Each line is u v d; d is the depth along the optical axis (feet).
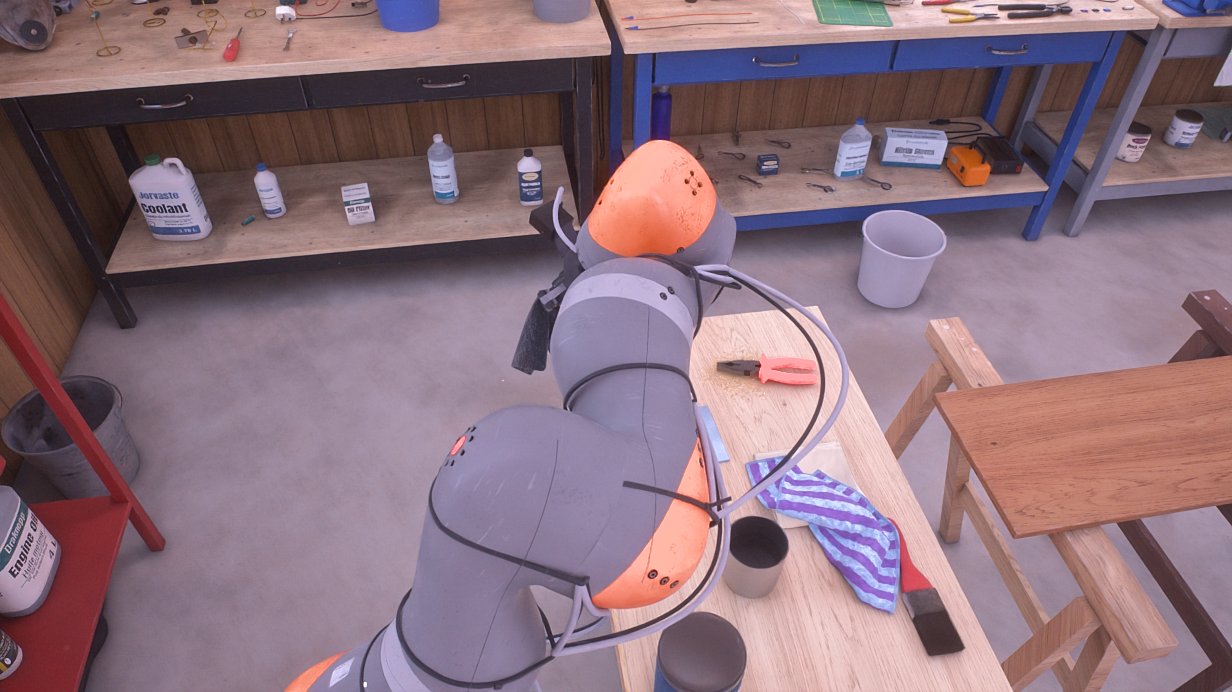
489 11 7.906
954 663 3.612
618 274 2.532
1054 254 10.175
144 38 7.391
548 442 2.011
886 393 8.406
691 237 2.921
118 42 7.327
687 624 3.306
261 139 9.703
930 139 9.774
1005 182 9.854
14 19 6.925
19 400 6.985
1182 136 10.449
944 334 5.561
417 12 7.413
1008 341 9.005
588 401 2.431
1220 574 6.924
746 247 10.146
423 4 7.393
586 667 6.270
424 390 8.319
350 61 7.137
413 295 9.379
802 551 4.017
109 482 6.233
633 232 2.904
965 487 6.473
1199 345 5.838
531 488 1.965
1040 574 6.911
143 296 9.289
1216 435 4.868
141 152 9.541
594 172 10.833
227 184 9.520
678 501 2.153
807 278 9.731
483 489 1.978
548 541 1.985
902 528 4.122
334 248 8.670
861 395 4.779
